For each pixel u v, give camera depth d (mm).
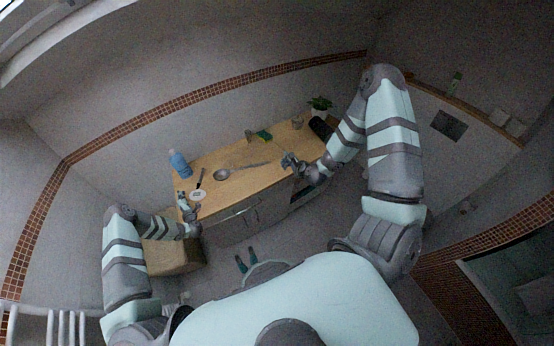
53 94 415
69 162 608
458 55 415
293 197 1398
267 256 1192
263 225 1200
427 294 505
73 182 607
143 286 190
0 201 215
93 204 696
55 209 439
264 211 996
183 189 826
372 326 72
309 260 166
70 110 494
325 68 947
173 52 573
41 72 284
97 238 610
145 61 546
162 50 549
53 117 463
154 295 755
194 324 116
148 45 511
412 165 148
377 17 798
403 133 158
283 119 1095
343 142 302
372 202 184
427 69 669
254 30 639
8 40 152
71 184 588
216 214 754
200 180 827
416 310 484
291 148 890
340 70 1016
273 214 1120
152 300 180
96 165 701
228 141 1013
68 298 292
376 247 149
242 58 714
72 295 315
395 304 77
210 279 1121
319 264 146
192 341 97
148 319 149
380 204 169
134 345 98
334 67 973
